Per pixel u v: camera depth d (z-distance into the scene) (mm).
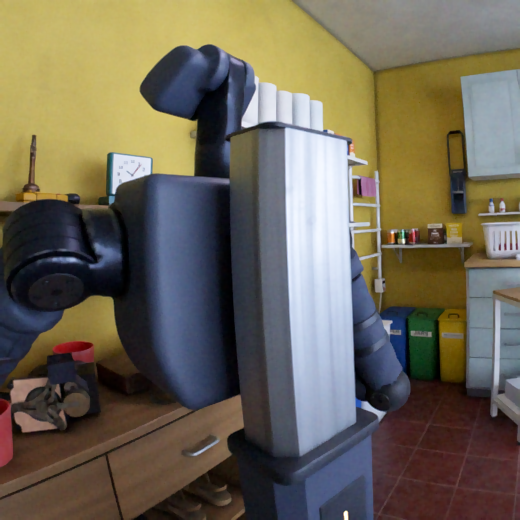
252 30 1699
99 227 370
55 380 538
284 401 346
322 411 375
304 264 374
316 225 391
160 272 355
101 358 940
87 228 362
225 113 507
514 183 2668
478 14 2210
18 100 767
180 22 1293
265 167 361
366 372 666
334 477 358
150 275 350
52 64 851
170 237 367
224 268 416
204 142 509
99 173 998
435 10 2180
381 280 2810
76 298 355
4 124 735
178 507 797
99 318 956
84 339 901
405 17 2270
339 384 399
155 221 356
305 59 2146
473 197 2791
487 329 2132
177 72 466
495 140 2438
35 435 510
